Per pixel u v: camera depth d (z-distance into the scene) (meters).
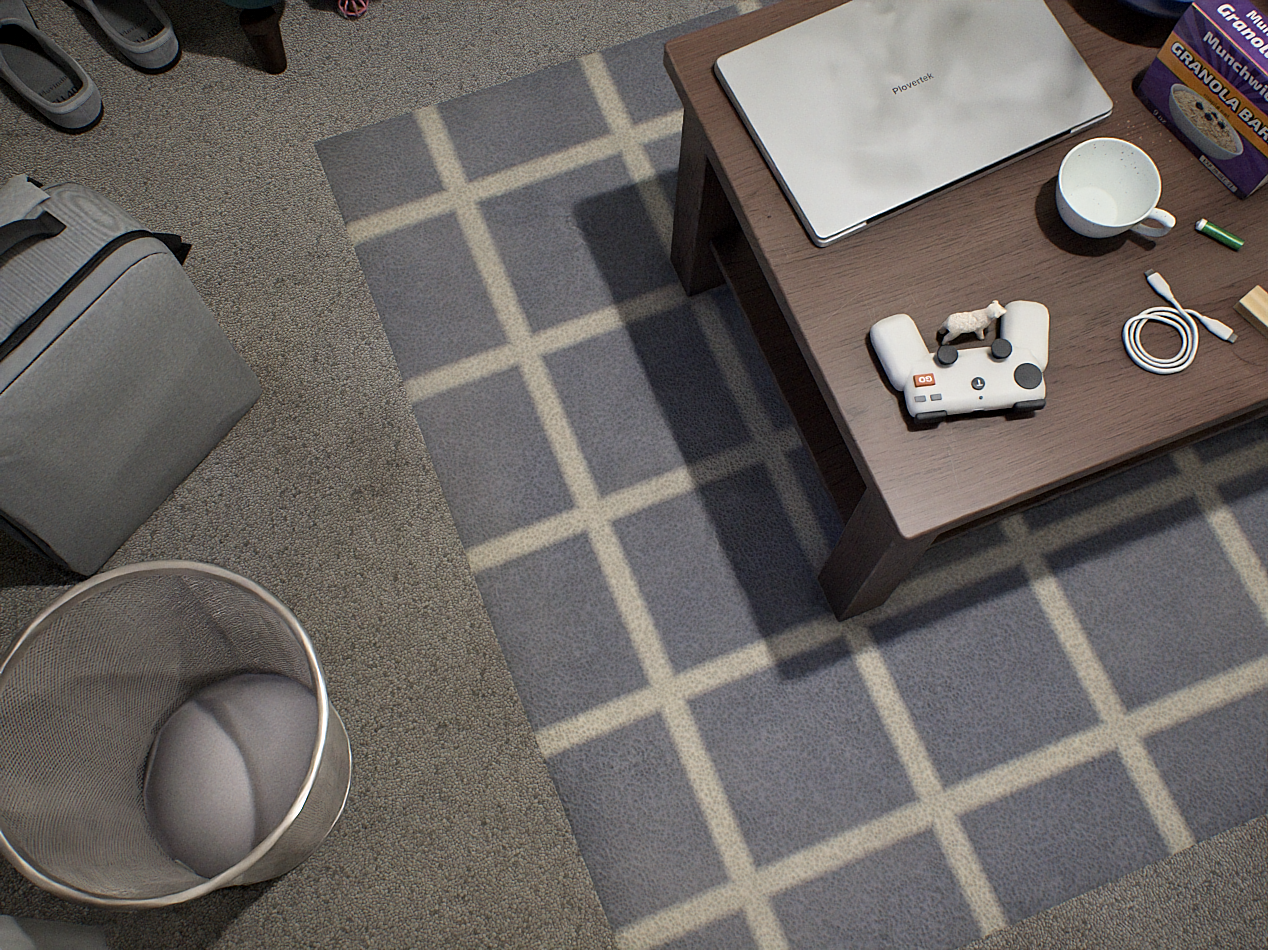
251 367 1.734
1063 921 1.546
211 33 1.888
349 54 1.883
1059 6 1.410
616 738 1.592
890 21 1.379
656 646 1.628
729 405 1.727
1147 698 1.622
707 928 1.529
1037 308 1.269
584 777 1.577
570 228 1.801
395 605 1.642
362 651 1.623
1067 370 1.283
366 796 1.571
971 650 1.635
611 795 1.572
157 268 1.356
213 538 1.663
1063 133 1.345
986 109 1.349
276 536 1.665
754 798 1.574
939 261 1.316
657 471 1.697
